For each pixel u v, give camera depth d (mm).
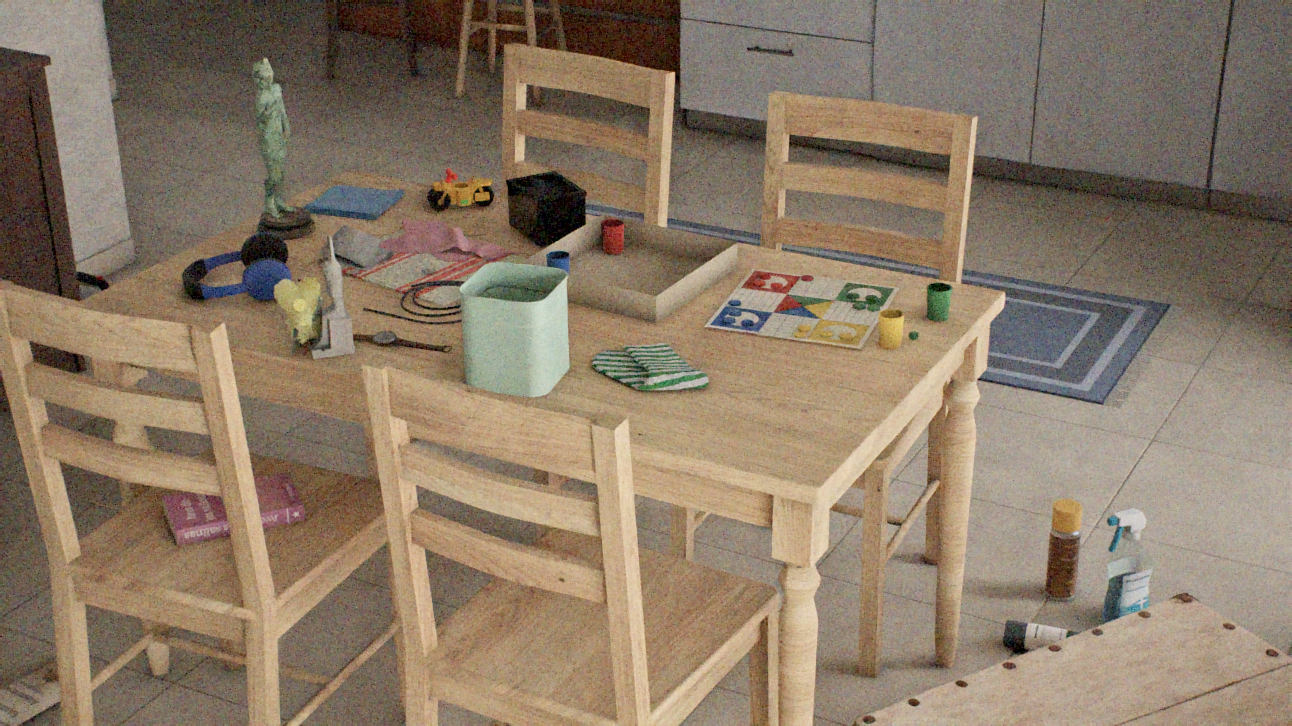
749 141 6445
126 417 2890
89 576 3116
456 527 2721
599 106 6804
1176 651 3361
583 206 3574
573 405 2966
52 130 4582
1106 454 4414
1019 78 5884
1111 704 3220
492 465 4384
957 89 5992
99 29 5231
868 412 2937
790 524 2792
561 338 3033
